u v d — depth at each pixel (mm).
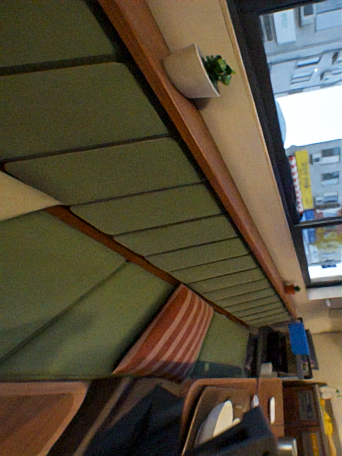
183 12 271
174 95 271
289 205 775
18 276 305
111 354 411
